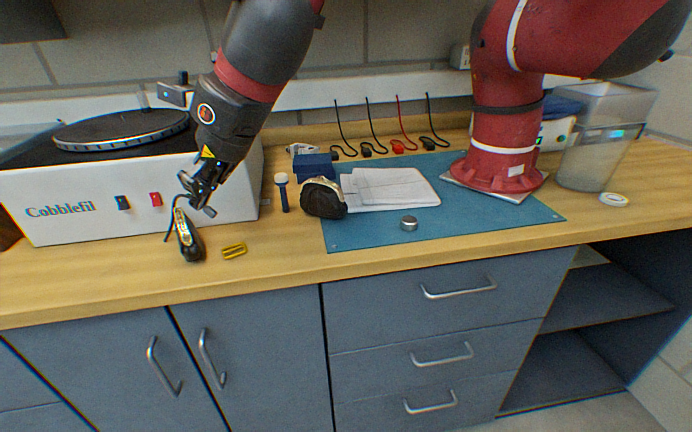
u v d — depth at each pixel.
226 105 0.352
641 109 0.892
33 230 0.589
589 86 0.997
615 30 0.390
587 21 0.407
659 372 1.070
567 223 0.604
